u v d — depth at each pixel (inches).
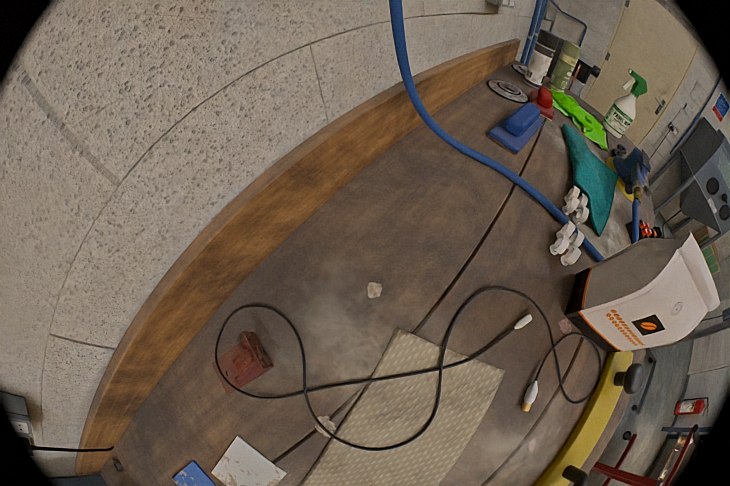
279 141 9.31
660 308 3.07
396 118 12.41
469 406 7.69
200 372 9.07
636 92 8.35
